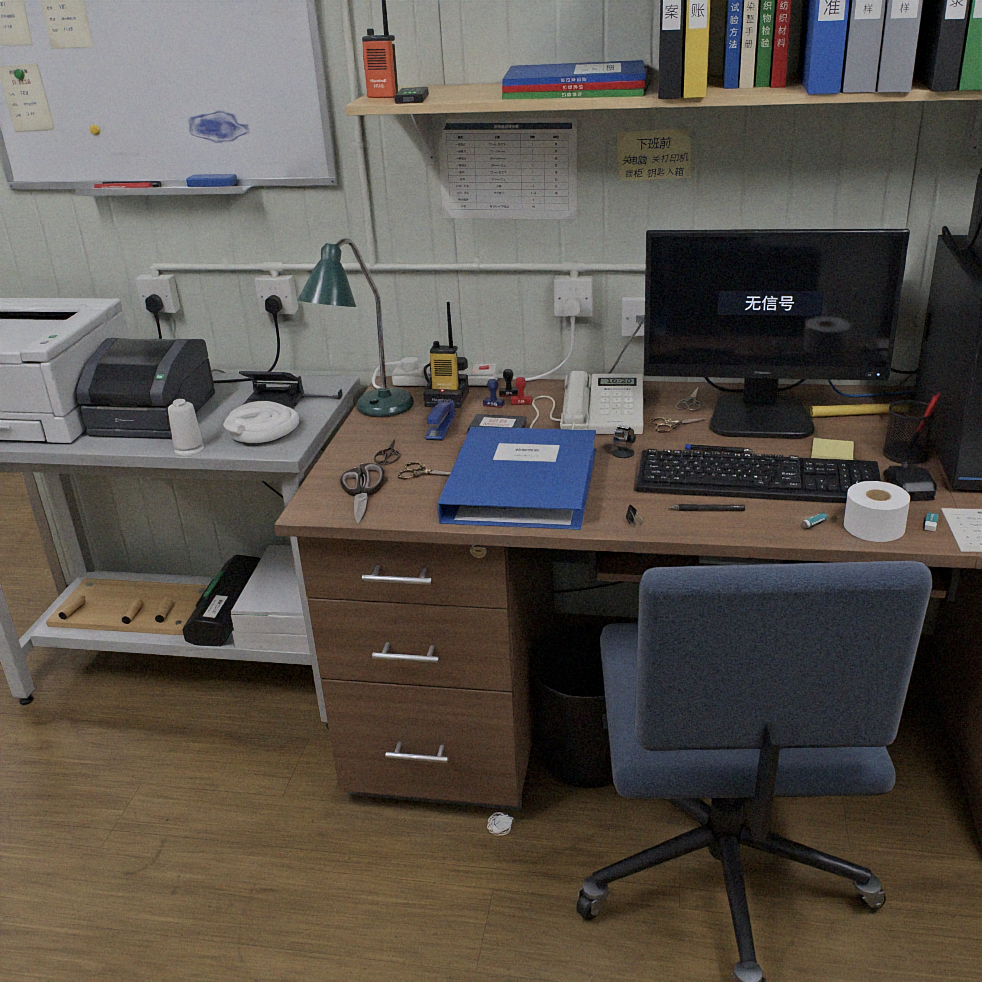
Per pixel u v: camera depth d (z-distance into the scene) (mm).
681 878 2100
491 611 1984
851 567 1439
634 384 2284
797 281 2044
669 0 1812
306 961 1977
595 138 2193
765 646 1492
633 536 1822
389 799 2329
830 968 1907
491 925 2026
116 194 2361
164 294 2499
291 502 1992
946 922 1980
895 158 2113
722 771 1711
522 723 2221
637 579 1906
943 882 2059
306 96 2240
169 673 2765
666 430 2181
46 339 2220
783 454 2060
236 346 2573
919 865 2098
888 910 2009
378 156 2288
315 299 2056
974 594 2237
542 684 2215
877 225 2181
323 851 2209
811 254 2014
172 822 2302
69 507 2819
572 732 2239
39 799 2385
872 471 1941
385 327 2481
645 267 2084
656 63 2103
